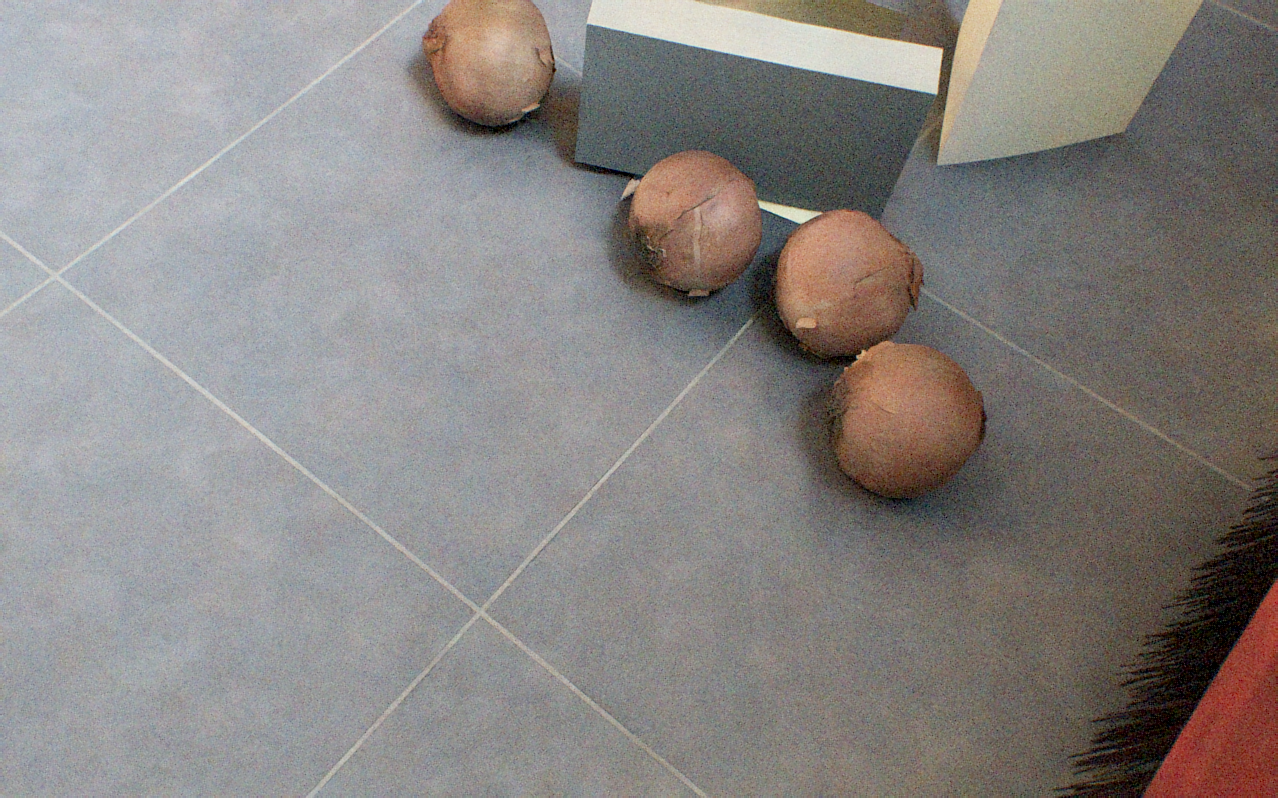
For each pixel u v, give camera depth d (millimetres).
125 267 723
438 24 741
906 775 603
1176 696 597
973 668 629
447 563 644
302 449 672
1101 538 667
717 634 632
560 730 605
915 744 610
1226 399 712
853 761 604
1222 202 779
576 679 617
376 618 628
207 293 717
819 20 748
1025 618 643
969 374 713
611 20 669
